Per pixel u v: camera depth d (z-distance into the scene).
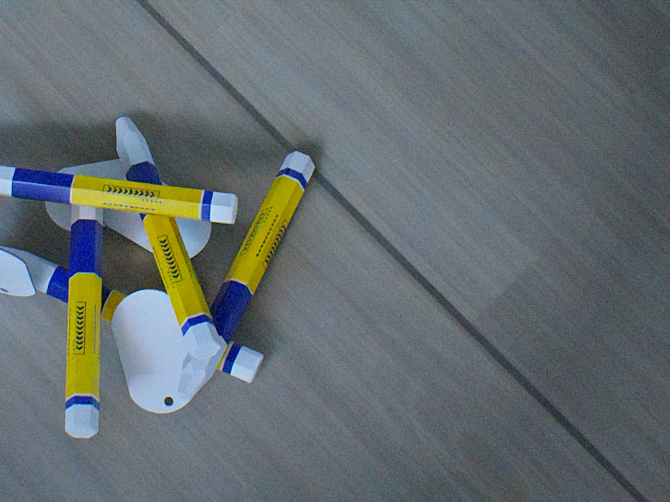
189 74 0.867
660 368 0.806
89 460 0.794
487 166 0.846
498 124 0.855
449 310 0.819
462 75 0.865
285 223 0.825
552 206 0.838
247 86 0.864
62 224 0.836
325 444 0.795
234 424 0.799
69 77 0.867
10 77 0.867
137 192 0.808
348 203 0.840
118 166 0.847
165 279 0.800
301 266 0.828
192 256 0.829
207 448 0.795
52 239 0.835
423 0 0.881
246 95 0.862
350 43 0.872
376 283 0.824
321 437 0.797
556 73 0.865
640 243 0.830
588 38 0.872
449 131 0.854
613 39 0.872
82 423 0.767
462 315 0.818
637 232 0.832
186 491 0.788
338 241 0.833
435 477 0.789
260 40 0.873
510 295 0.821
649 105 0.858
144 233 0.833
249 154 0.850
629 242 0.830
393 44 0.872
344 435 0.797
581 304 0.819
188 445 0.796
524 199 0.840
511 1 0.880
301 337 0.815
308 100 0.861
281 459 0.793
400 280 0.825
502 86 0.862
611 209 0.837
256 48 0.872
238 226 0.836
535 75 0.864
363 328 0.816
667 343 0.811
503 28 0.874
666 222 0.834
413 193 0.842
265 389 0.806
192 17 0.879
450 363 0.809
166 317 0.803
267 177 0.846
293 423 0.799
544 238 0.832
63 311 0.821
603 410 0.799
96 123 0.857
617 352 0.810
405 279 0.825
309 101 0.860
